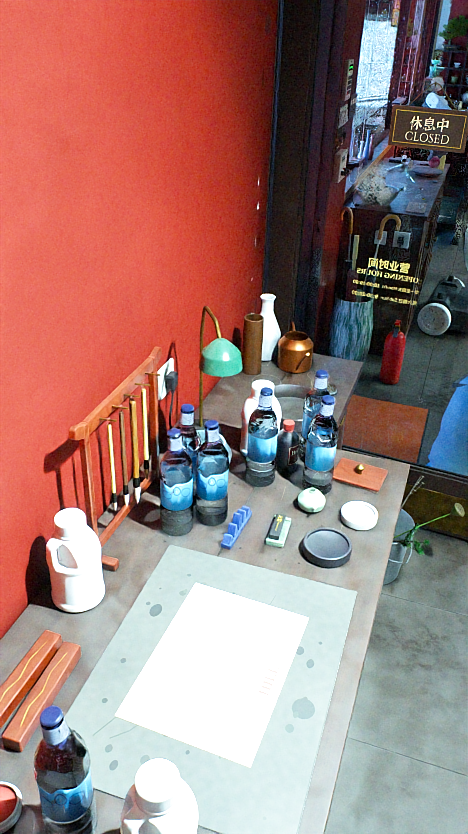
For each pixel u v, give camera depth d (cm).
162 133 151.9
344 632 133.0
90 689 120.3
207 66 167.7
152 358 152.7
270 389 161.1
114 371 152.9
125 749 111.1
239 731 114.4
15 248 110.6
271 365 235.8
